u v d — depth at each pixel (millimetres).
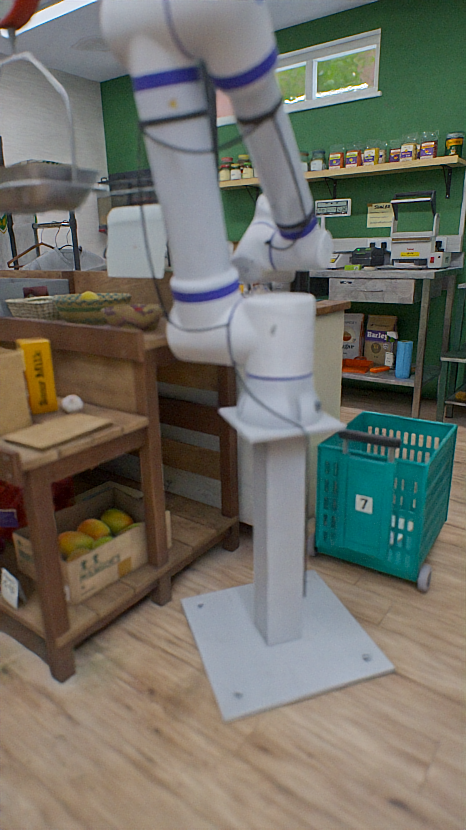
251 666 1320
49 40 3729
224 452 1738
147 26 908
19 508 1647
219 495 1916
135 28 919
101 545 1412
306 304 1121
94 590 1415
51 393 1424
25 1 1084
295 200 1174
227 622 1477
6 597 1400
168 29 897
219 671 1306
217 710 1212
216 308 1170
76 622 1310
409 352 3161
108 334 1363
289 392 1159
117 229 1559
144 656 1377
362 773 1062
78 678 1311
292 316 1111
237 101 993
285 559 1322
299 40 3556
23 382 1260
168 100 969
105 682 1297
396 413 3330
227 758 1098
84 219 4764
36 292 1958
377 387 3863
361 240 3592
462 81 3071
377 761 1086
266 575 1325
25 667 1349
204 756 1104
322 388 1954
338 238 3748
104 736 1153
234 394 1692
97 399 1489
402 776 1055
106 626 1490
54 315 1741
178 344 1248
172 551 1609
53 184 1099
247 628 1452
